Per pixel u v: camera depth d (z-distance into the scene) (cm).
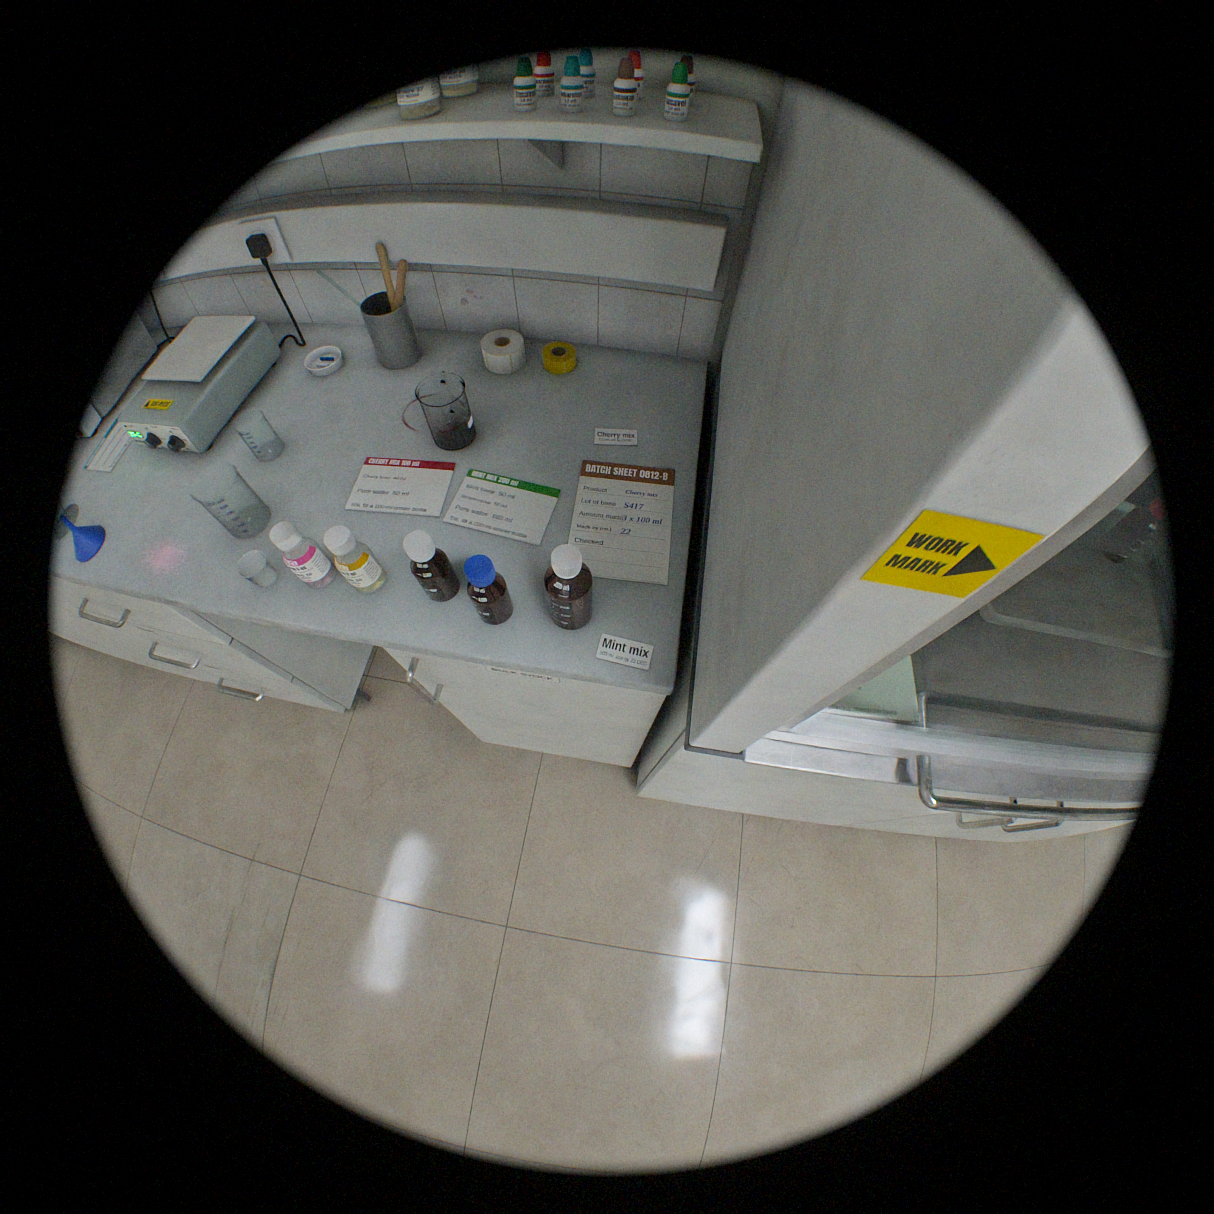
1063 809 48.5
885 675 60.5
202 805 130.5
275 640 100.5
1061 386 11.0
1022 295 10.9
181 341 75.1
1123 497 15.4
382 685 149.5
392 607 64.8
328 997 111.6
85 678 144.4
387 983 114.5
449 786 137.4
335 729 142.9
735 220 66.3
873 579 20.5
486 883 126.8
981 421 12.8
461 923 122.1
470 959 118.4
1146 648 61.8
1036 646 63.4
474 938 120.7
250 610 63.8
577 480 75.3
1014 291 11.2
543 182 65.2
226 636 86.3
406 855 128.8
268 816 130.8
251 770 136.1
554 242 69.1
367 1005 111.7
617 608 65.9
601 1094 105.3
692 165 60.4
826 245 29.4
